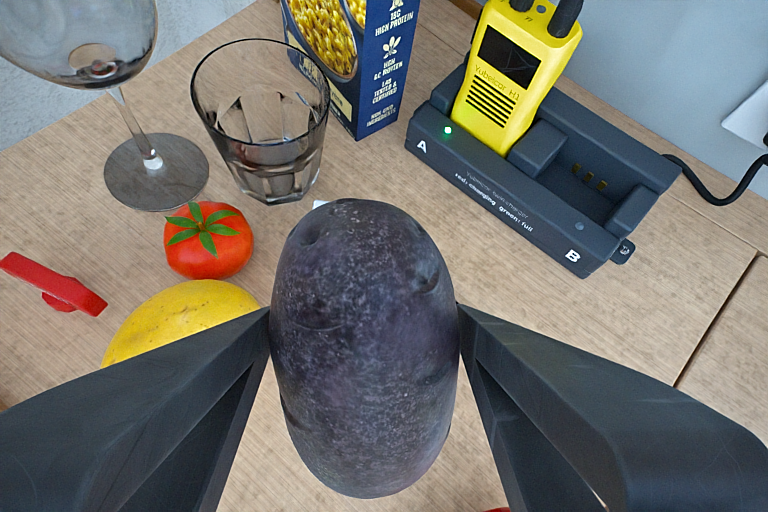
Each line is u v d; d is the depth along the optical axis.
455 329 0.126
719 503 0.070
